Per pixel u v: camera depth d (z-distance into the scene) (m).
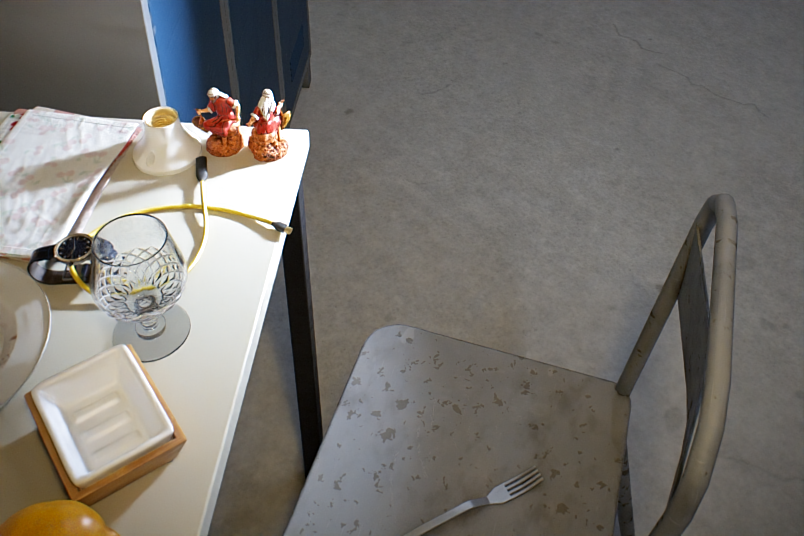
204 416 0.887
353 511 1.126
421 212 2.150
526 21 2.778
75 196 1.080
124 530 0.800
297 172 1.154
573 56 2.653
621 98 2.516
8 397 0.869
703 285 1.018
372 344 1.314
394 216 2.135
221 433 0.874
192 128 1.202
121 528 0.801
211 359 0.936
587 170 2.289
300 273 1.315
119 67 1.265
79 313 0.971
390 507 1.132
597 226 2.145
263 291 1.006
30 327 0.933
